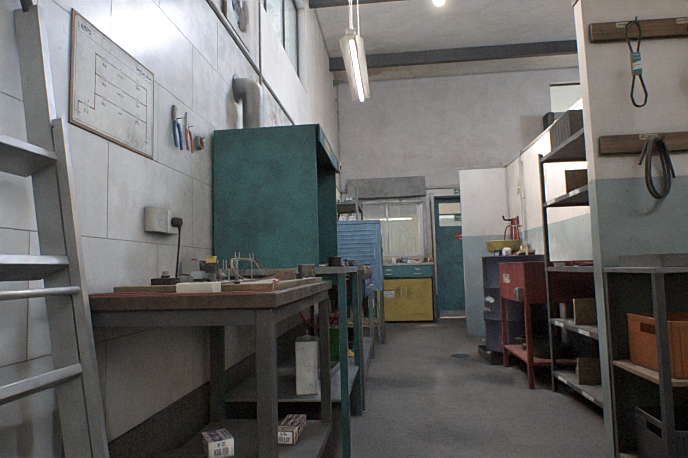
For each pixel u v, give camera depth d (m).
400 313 7.298
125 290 1.245
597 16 2.082
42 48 1.032
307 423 1.947
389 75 7.975
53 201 1.007
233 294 1.069
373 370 3.995
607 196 2.014
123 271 1.448
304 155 2.153
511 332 4.113
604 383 2.001
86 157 1.288
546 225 3.266
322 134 2.250
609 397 1.958
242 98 2.599
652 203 1.991
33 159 0.961
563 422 2.541
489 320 4.298
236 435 1.826
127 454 1.413
